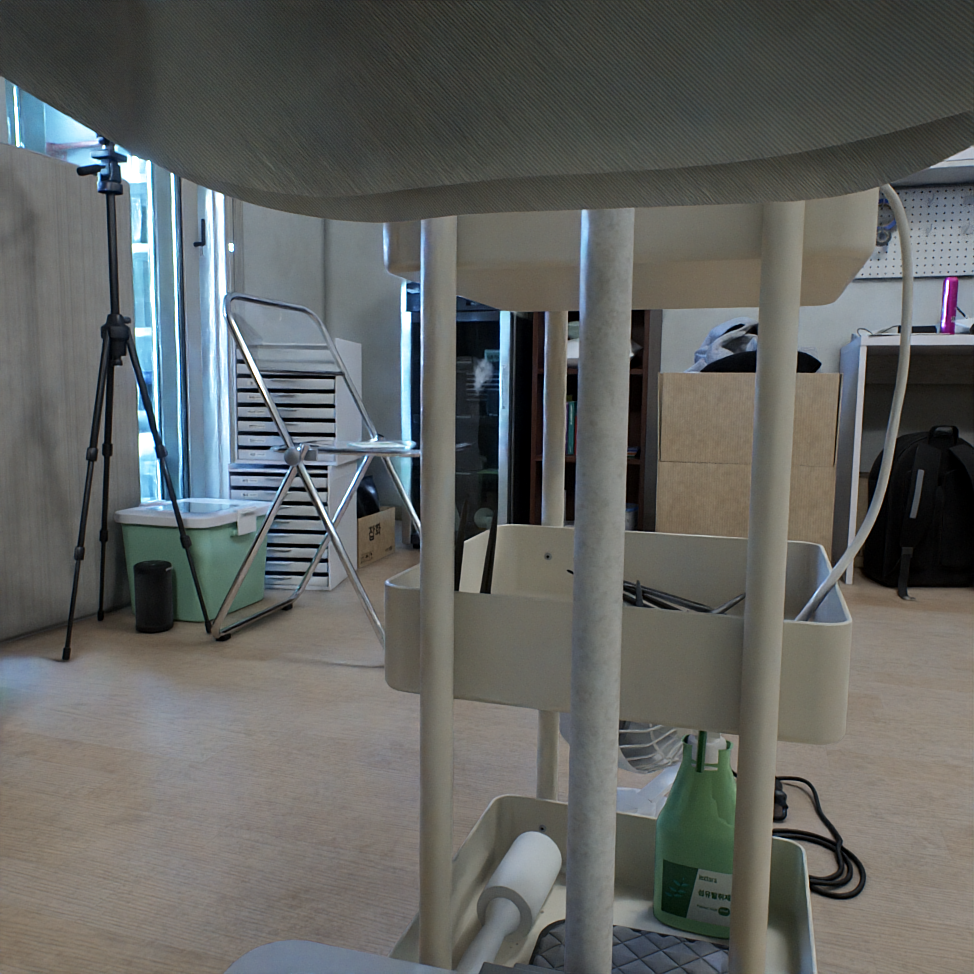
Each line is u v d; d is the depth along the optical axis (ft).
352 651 6.183
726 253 1.594
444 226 1.685
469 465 11.080
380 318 12.252
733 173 1.092
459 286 2.055
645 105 0.893
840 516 9.435
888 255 10.074
